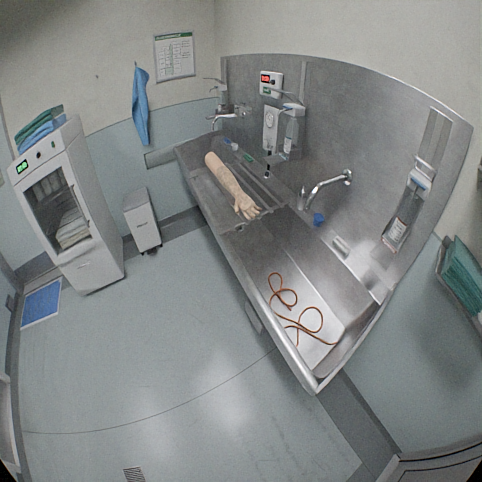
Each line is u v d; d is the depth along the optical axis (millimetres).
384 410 692
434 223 413
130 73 1206
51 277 1548
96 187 1414
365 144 621
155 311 1508
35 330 1024
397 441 525
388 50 380
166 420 909
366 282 694
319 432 847
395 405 609
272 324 607
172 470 650
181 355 1270
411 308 554
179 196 2174
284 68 865
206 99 1740
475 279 202
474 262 237
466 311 214
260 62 1011
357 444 702
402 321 604
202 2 1137
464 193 281
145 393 1019
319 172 908
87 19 684
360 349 894
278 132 1103
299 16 639
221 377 1177
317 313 877
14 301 1024
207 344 1349
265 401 1054
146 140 1564
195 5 1129
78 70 890
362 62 499
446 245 377
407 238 537
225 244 857
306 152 948
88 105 1113
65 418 614
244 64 1161
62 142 786
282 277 1036
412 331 547
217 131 1816
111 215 1760
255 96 1185
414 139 419
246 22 976
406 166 480
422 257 489
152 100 1457
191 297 1633
